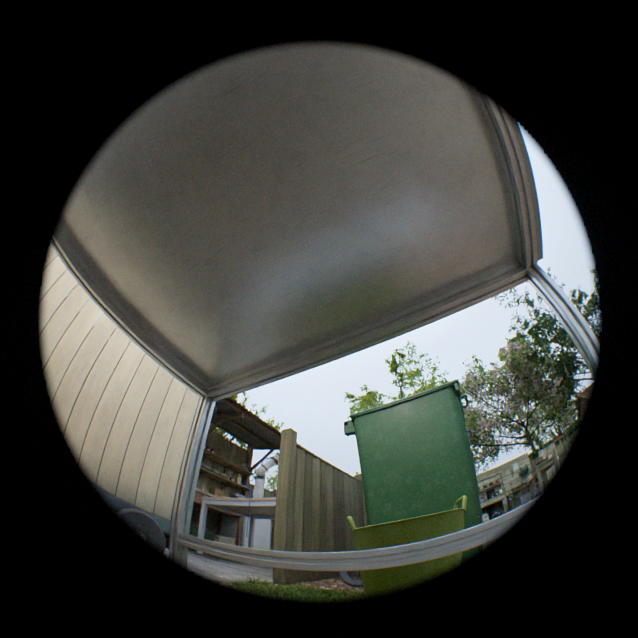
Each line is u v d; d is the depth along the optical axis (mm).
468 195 535
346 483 1917
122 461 736
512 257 636
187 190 530
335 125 451
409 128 446
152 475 829
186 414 1155
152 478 821
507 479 5168
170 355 884
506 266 657
